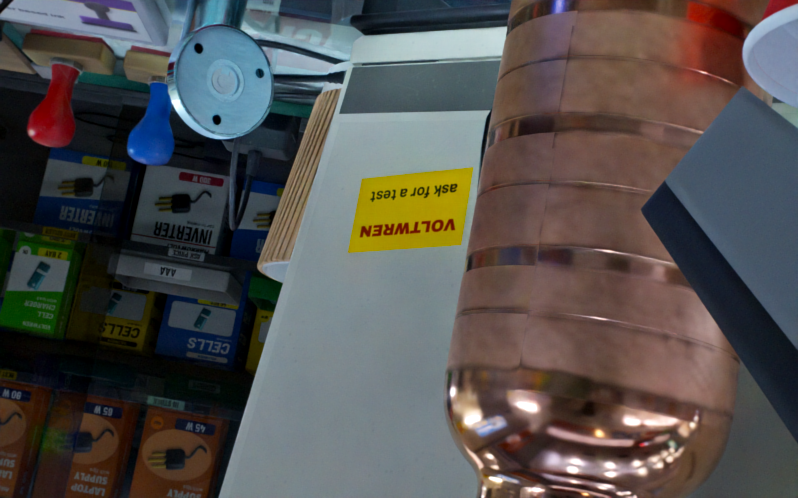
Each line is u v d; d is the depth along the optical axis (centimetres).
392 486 45.8
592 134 32.4
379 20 54.9
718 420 32.2
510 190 33.4
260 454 49.3
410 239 49.9
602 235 31.7
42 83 190.0
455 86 51.9
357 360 48.8
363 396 48.0
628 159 32.1
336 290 50.7
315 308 50.9
